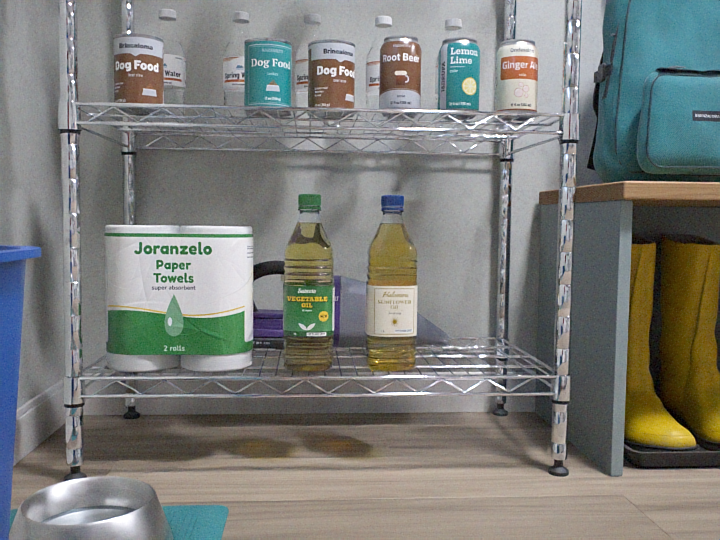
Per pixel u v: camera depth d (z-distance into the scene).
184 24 1.406
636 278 1.316
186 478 1.093
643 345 1.317
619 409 1.115
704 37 1.262
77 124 1.037
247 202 1.439
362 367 1.182
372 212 1.458
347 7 1.426
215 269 1.090
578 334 1.259
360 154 1.448
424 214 1.466
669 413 1.384
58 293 1.367
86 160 1.410
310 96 1.121
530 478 1.110
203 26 1.409
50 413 1.298
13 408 0.360
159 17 1.279
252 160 1.434
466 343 1.492
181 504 0.993
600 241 1.167
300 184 1.444
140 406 1.441
